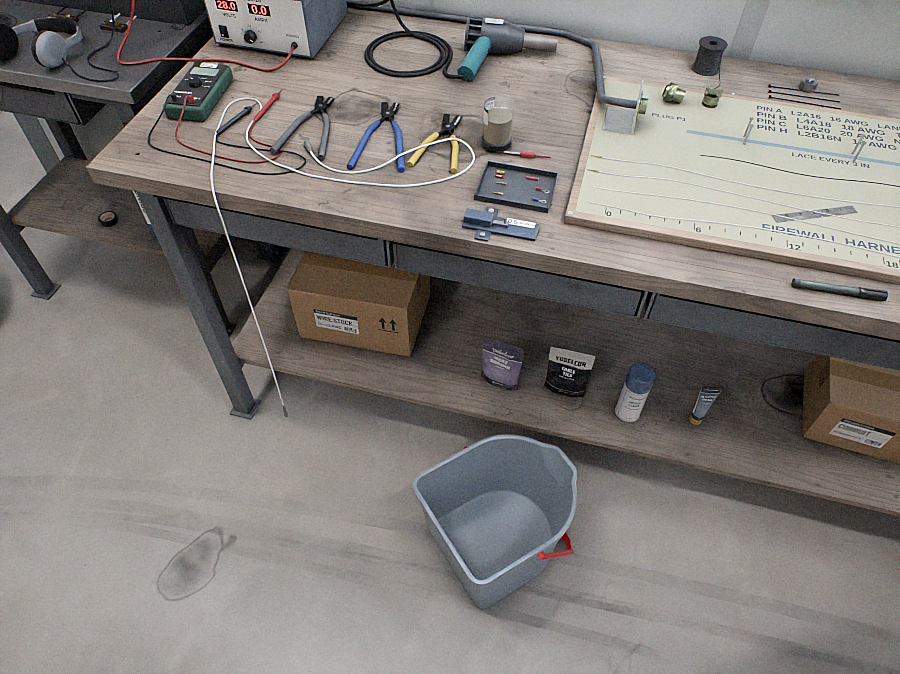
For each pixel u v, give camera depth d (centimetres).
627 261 114.1
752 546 176.6
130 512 181.5
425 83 147.5
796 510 182.8
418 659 159.2
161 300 228.4
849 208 119.8
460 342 189.9
